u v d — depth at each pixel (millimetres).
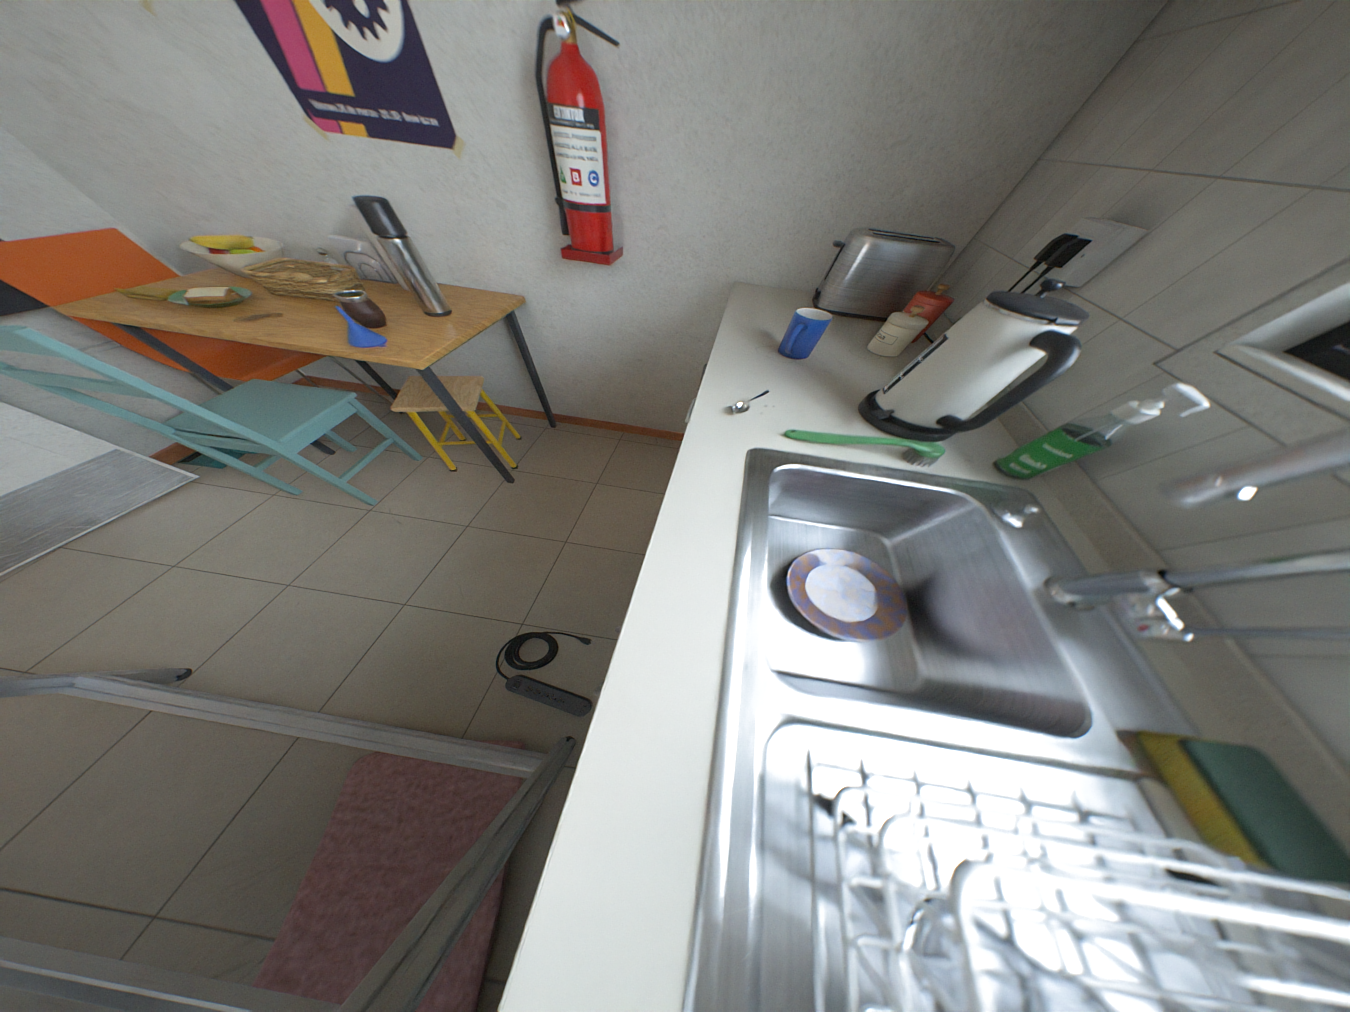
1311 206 324
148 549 1134
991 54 578
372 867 692
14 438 960
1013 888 213
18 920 640
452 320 953
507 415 1781
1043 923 204
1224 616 308
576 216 809
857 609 478
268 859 716
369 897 667
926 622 463
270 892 688
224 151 884
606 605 1148
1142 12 524
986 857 221
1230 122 400
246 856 716
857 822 212
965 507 455
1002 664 357
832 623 455
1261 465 154
